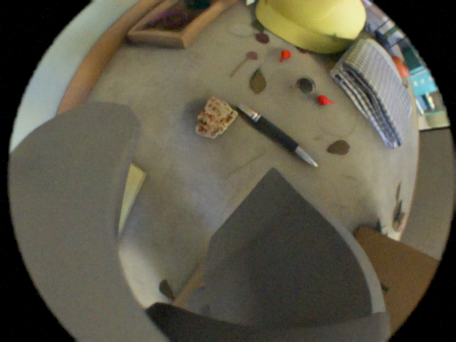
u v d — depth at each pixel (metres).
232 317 0.061
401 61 0.151
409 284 0.062
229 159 0.221
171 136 0.218
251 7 0.206
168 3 0.178
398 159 0.227
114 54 0.205
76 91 0.167
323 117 0.220
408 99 0.147
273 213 0.063
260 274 0.060
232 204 0.224
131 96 0.213
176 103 0.216
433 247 0.288
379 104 0.165
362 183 0.226
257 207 0.075
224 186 0.222
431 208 0.467
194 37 0.204
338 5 0.092
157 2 0.173
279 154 0.222
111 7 0.087
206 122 0.199
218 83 0.215
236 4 0.205
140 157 0.218
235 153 0.221
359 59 0.150
